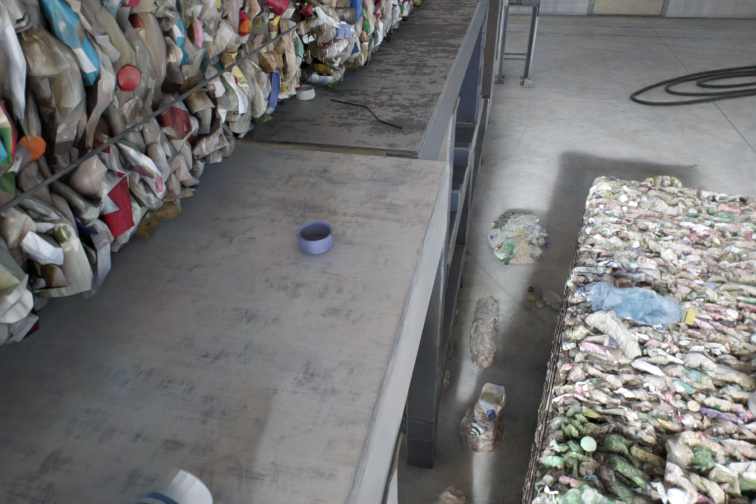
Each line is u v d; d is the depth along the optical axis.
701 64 5.781
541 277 2.763
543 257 2.909
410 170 0.586
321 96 0.876
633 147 4.058
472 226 3.191
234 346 0.368
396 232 0.482
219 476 0.286
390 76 0.957
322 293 0.413
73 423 0.318
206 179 0.582
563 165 3.836
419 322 0.479
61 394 0.337
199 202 0.539
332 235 0.481
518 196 3.478
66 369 0.354
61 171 0.335
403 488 1.819
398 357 0.372
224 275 0.436
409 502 1.777
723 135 4.196
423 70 0.982
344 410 0.320
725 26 7.187
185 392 0.335
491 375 2.224
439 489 1.812
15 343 0.376
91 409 0.326
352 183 0.564
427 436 1.760
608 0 7.837
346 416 0.316
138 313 0.399
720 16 7.620
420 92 0.879
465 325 2.480
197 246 0.473
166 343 0.372
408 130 0.745
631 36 6.880
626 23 7.499
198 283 0.428
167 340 0.374
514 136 4.297
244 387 0.337
